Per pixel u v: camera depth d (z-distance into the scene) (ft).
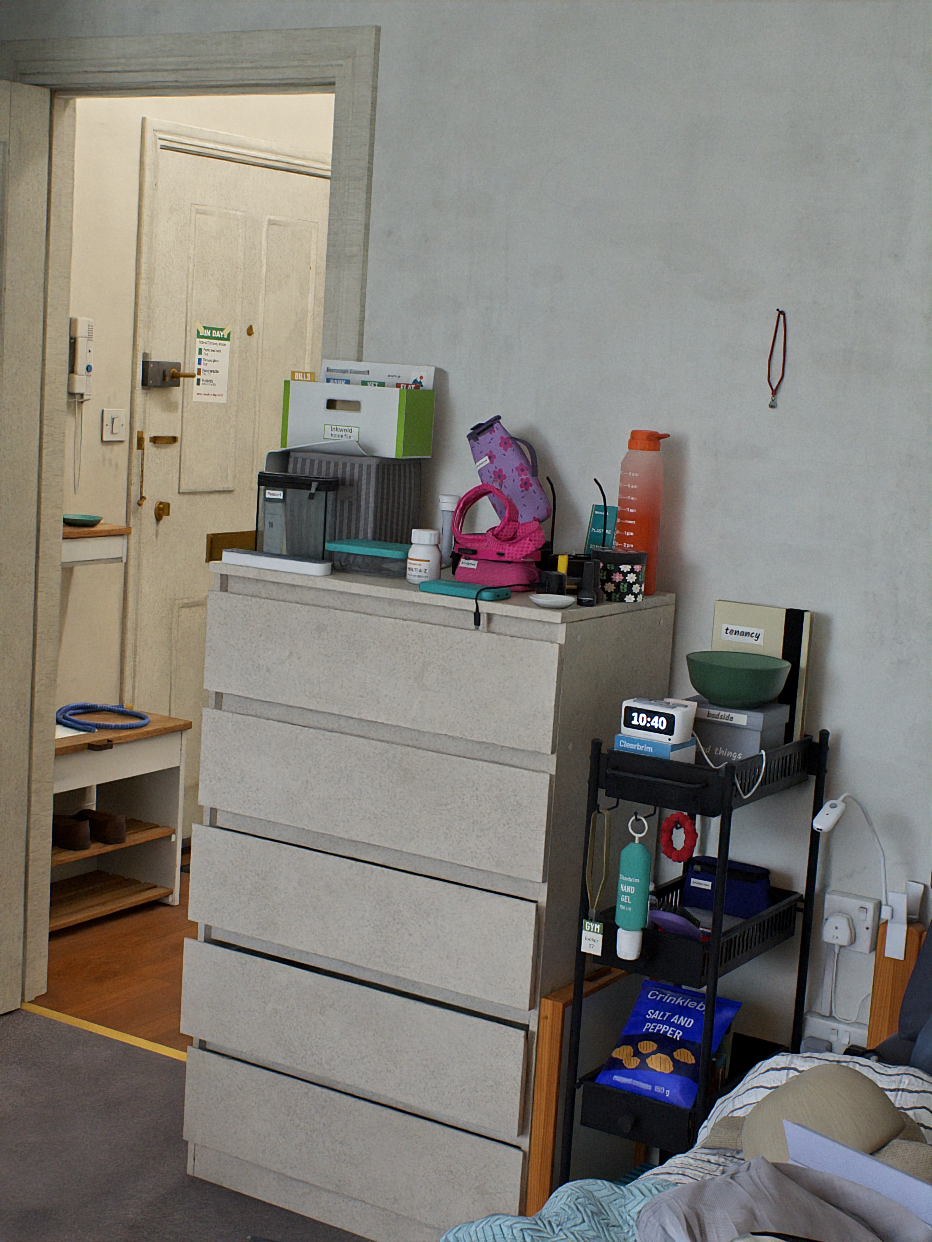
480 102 11.355
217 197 17.720
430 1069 10.340
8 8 13.277
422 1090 10.380
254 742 10.885
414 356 11.752
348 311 11.896
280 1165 11.048
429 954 10.312
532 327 11.298
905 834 10.346
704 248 10.676
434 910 10.270
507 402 11.431
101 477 16.894
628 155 10.874
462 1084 10.237
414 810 10.340
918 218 10.023
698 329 10.737
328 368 11.749
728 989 10.986
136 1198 11.146
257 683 10.837
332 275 11.949
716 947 9.457
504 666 9.961
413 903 10.339
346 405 11.376
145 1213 10.965
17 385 13.214
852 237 10.220
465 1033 10.199
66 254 13.651
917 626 10.212
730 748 10.112
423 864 10.482
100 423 16.796
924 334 10.058
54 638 14.046
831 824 9.684
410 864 10.528
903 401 10.149
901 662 10.276
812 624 10.307
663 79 10.721
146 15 12.636
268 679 10.793
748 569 10.700
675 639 10.976
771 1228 2.980
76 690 16.972
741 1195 3.032
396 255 11.759
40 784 14.061
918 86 9.964
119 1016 14.066
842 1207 3.214
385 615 10.476
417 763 10.303
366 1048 10.557
